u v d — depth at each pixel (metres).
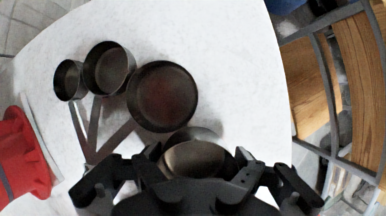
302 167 1.190
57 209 0.164
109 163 0.083
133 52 0.159
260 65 0.174
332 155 0.378
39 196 0.131
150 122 0.162
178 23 0.161
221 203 0.052
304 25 1.066
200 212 0.054
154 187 0.059
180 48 0.164
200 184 0.077
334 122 0.348
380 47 0.128
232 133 0.178
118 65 0.157
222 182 0.080
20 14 0.184
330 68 0.613
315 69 0.603
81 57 0.152
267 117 0.181
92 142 0.128
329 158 0.397
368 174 0.206
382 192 0.381
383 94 0.161
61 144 0.158
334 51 1.123
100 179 0.064
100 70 0.155
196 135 0.131
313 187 1.248
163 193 0.055
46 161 0.141
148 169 0.078
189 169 0.176
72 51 0.149
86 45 0.151
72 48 0.149
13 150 0.089
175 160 0.173
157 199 0.053
